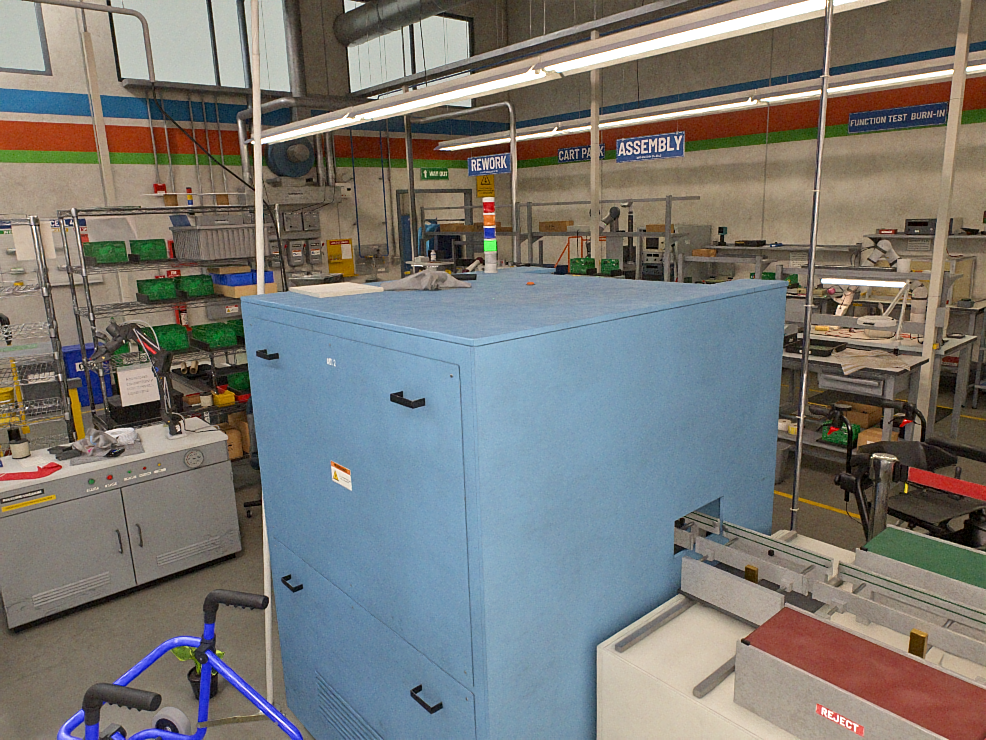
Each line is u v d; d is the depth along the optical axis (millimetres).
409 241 13314
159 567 3632
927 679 1367
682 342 1828
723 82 8202
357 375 1743
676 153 5691
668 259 5965
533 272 2819
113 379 7861
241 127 8185
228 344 4605
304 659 2375
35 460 3458
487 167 7411
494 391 1420
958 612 1613
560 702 1721
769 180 7984
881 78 5298
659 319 1748
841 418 3116
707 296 1873
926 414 4554
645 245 8625
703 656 1693
